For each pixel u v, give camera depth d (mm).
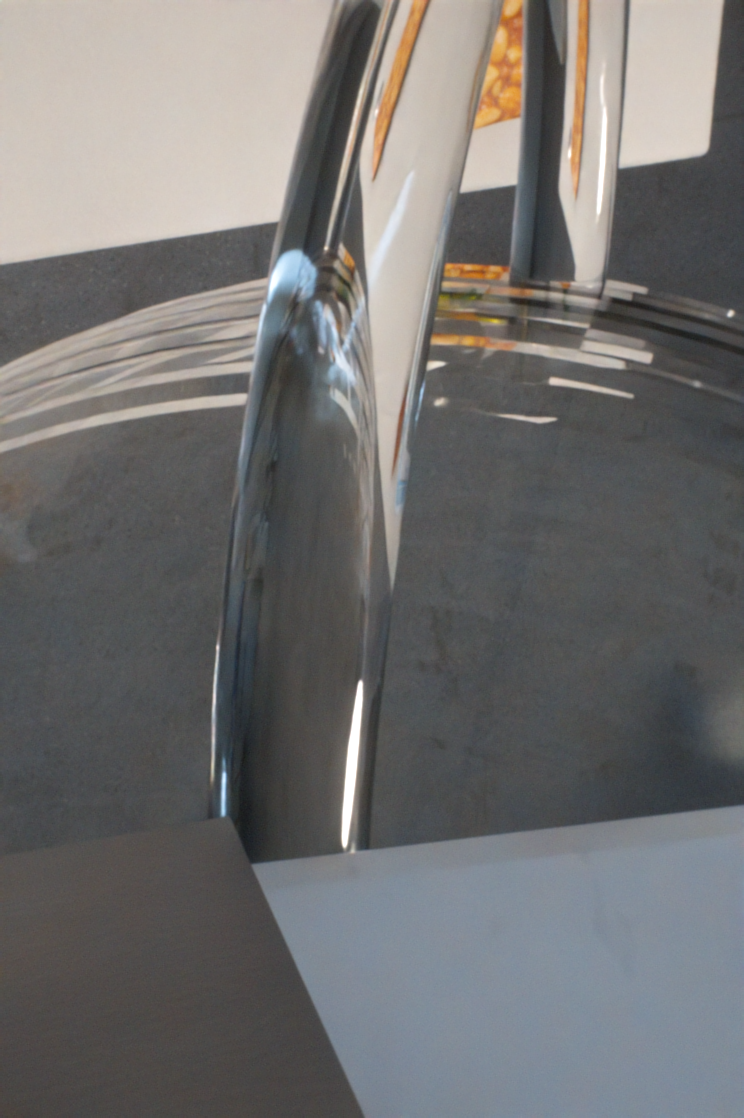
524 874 80
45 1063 57
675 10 555
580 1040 68
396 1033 69
